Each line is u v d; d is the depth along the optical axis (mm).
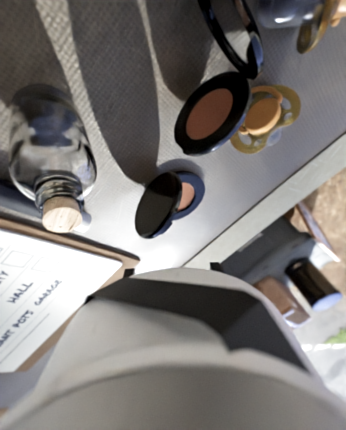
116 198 258
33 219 245
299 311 1662
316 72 240
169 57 194
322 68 240
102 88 193
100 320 78
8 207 212
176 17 182
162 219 212
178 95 213
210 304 54
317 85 249
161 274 92
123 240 299
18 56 170
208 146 182
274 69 226
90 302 93
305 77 240
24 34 165
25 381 427
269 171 301
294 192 337
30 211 218
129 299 71
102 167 232
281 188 324
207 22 187
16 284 281
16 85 179
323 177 335
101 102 198
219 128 181
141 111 211
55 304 322
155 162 245
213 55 203
